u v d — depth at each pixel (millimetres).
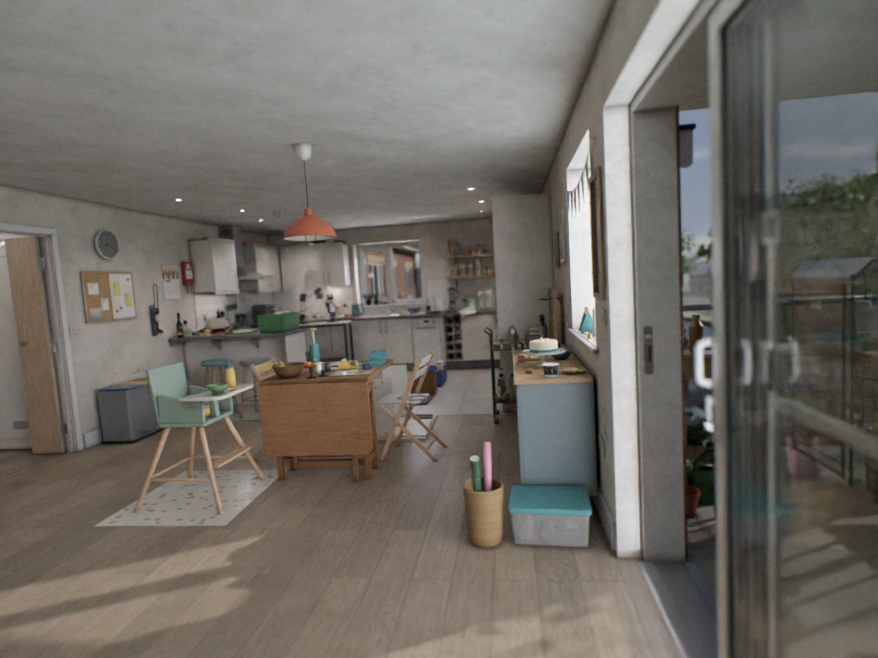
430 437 4654
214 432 5290
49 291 4754
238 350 6448
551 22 2128
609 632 1974
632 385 2408
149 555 2797
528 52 2397
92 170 4002
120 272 5514
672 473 2382
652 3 1515
